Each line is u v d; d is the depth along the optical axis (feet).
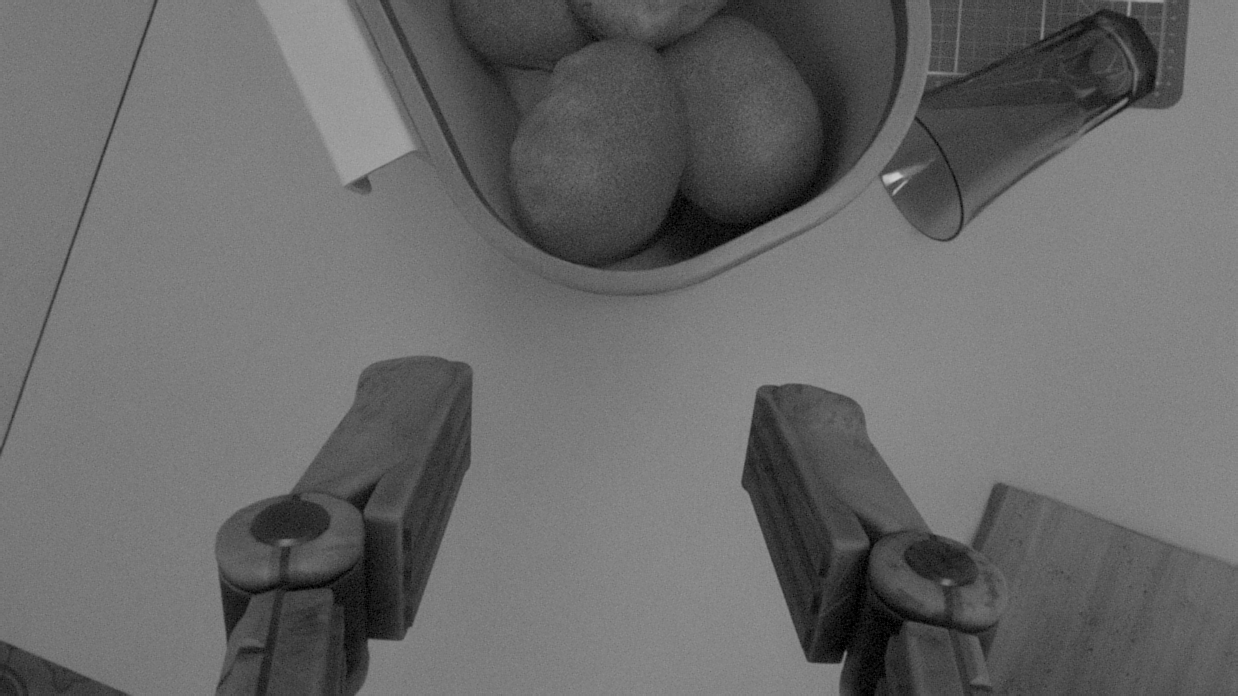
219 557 0.221
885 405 1.715
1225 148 1.662
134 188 1.860
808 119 1.136
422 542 0.271
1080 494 1.680
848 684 0.259
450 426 0.312
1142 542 1.615
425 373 0.328
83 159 1.820
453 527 1.791
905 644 0.218
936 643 0.217
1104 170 1.682
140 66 1.861
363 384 0.325
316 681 0.186
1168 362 1.668
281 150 1.831
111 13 1.757
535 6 1.232
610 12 1.091
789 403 0.338
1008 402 1.694
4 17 1.532
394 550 0.252
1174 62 1.665
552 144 0.968
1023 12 1.691
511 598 1.778
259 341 1.832
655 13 1.083
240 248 1.837
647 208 1.034
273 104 1.834
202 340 1.843
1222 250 1.661
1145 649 1.613
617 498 1.761
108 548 1.858
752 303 1.740
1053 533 1.629
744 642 1.735
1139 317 1.673
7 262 1.724
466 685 1.785
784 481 0.306
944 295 1.707
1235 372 1.657
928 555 0.245
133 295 1.858
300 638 0.197
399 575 0.256
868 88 1.066
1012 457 1.692
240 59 1.841
